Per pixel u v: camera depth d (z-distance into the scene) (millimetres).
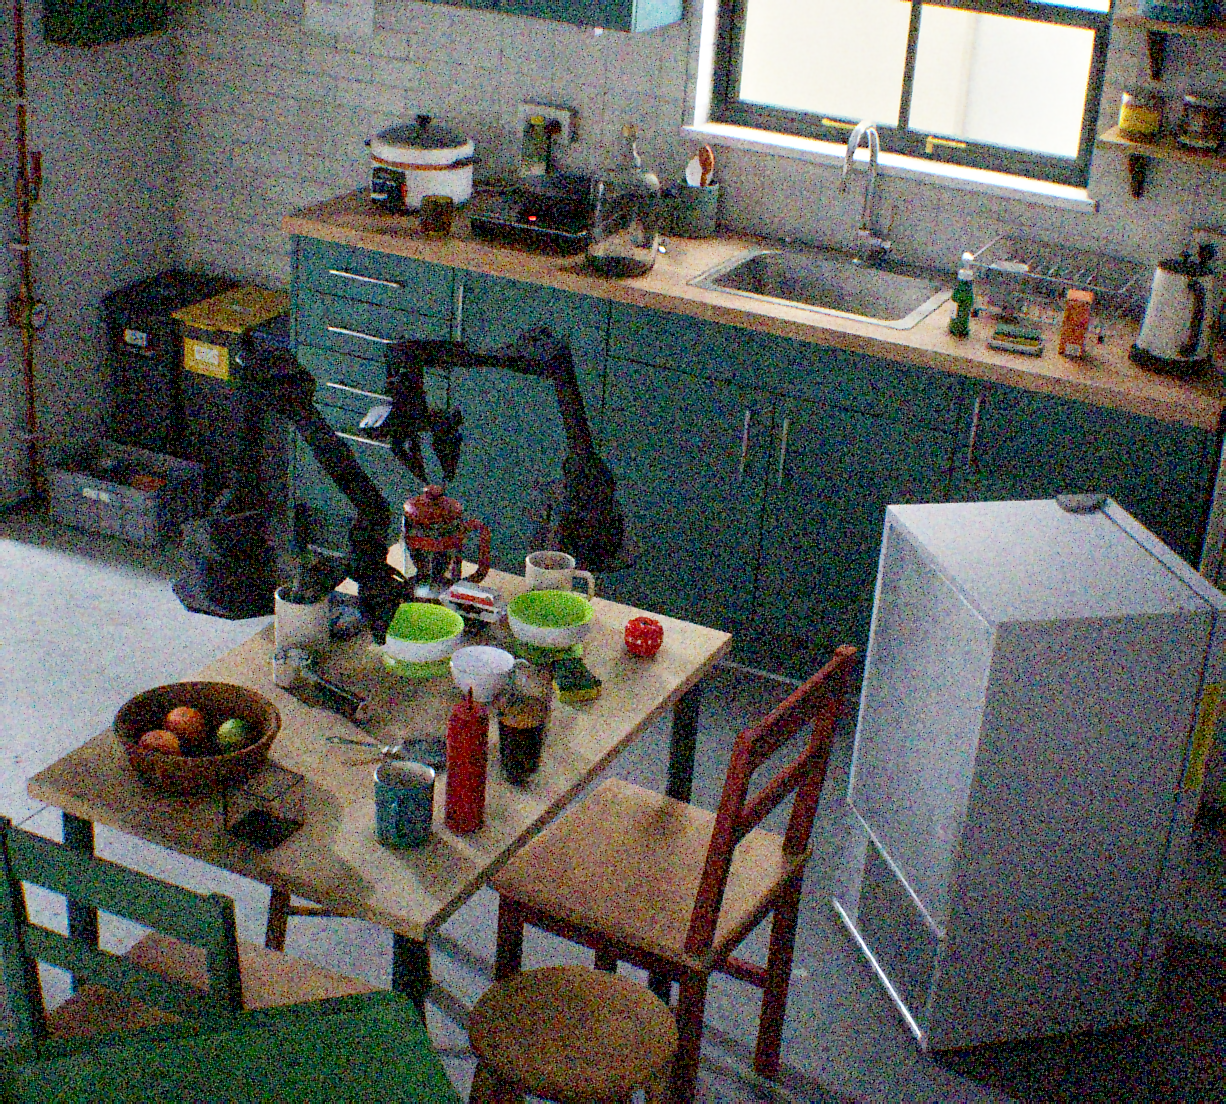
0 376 5395
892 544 3683
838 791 4472
